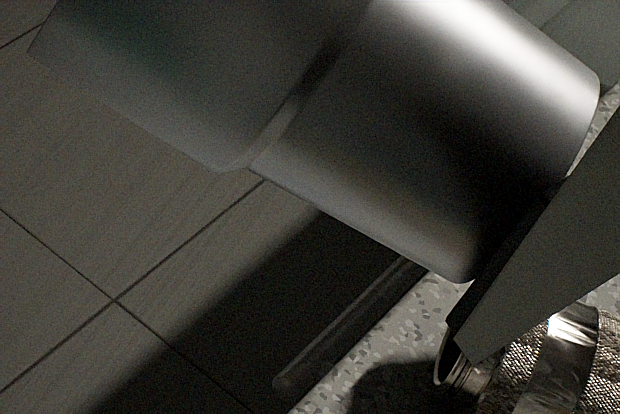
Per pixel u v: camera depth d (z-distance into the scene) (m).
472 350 0.157
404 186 0.148
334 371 0.488
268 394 1.627
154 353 1.611
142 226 1.719
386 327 0.507
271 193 1.820
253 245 1.757
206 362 1.627
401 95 0.144
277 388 0.654
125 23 0.141
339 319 0.682
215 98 0.143
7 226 1.654
